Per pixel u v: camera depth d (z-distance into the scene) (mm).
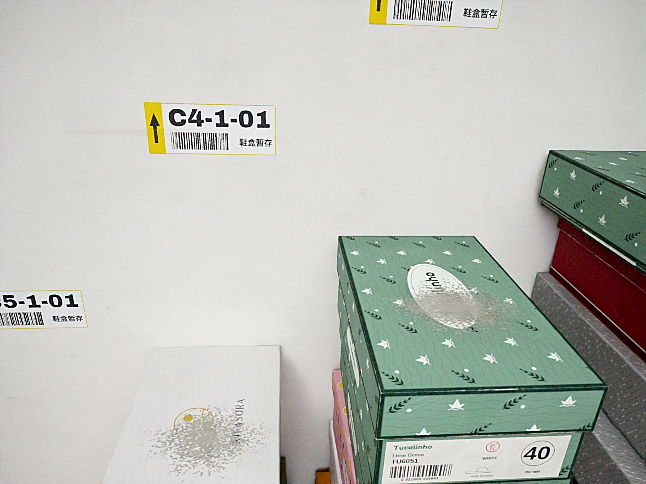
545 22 603
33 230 656
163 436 588
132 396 783
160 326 734
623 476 514
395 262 598
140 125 612
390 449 417
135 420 609
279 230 686
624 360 551
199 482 532
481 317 493
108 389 773
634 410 535
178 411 626
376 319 482
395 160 659
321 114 625
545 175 661
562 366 425
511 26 601
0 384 752
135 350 747
